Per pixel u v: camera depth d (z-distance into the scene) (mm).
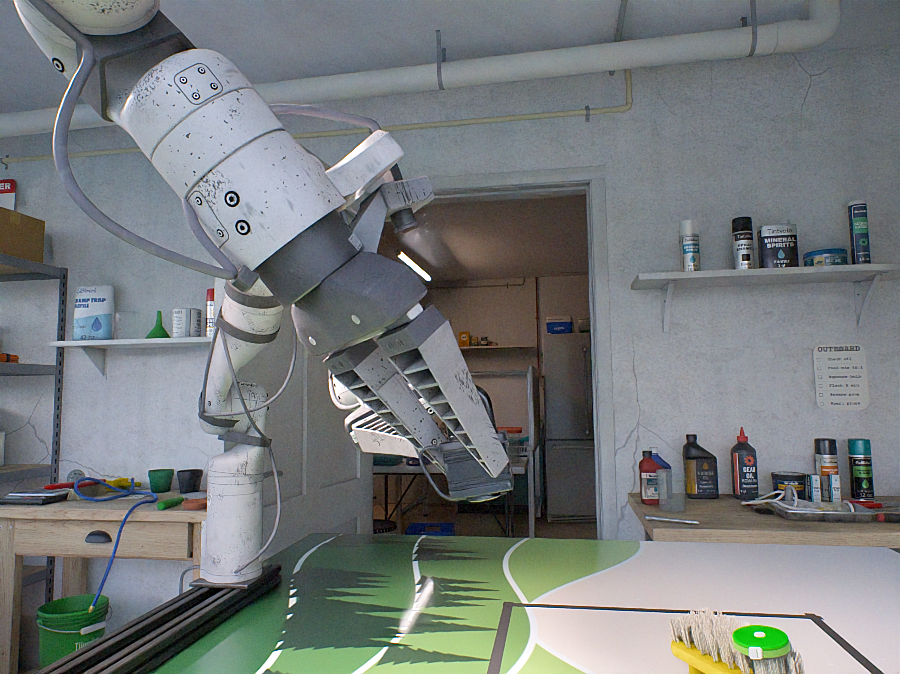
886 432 2137
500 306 6795
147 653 766
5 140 2835
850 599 1001
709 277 2075
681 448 2242
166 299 2631
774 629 602
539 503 5962
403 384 406
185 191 326
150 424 2592
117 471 2597
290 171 325
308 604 1010
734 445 2124
